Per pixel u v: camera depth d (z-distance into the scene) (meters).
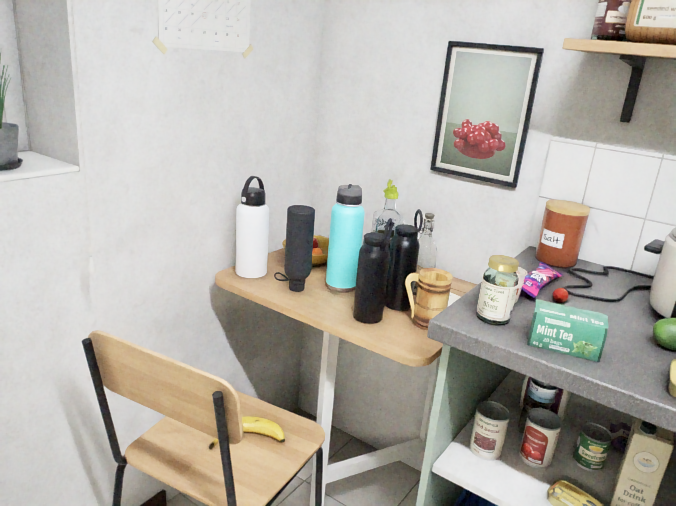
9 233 1.157
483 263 1.673
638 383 0.937
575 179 1.459
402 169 1.752
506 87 1.505
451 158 1.643
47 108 1.261
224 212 1.649
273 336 2.020
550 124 1.471
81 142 1.152
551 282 1.327
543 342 1.016
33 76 1.262
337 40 1.772
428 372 1.882
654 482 1.097
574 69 1.407
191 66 1.416
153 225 1.451
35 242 1.207
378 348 1.309
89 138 1.244
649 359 1.017
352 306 1.486
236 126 1.597
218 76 1.495
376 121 1.763
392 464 2.027
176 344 1.633
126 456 1.311
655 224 1.379
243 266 1.589
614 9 1.226
